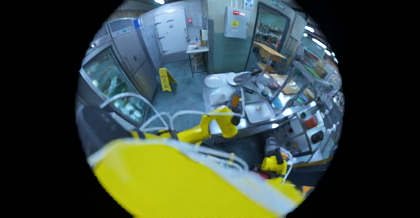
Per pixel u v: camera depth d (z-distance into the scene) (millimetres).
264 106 654
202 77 895
